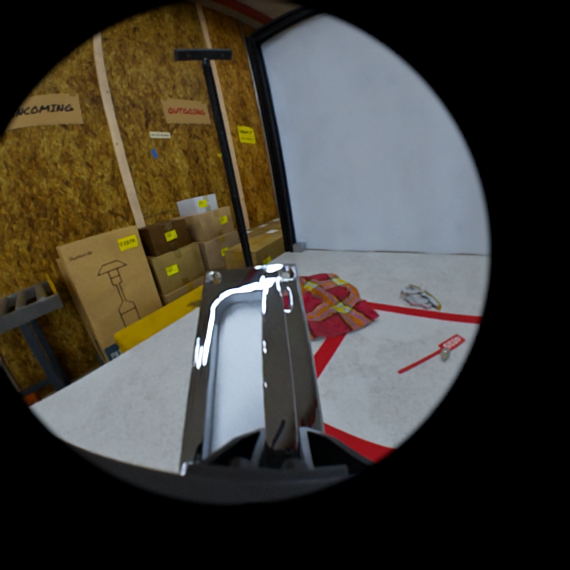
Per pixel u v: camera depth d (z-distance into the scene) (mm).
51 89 1205
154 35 1681
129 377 414
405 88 534
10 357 1106
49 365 879
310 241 931
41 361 856
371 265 660
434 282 486
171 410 325
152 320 1003
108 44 1420
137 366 443
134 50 1578
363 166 699
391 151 630
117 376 422
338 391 297
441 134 515
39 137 1206
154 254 1367
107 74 1460
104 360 1308
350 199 760
